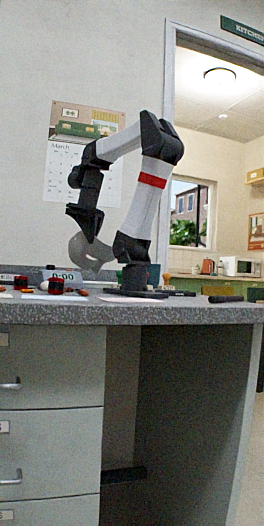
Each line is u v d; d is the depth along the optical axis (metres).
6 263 1.224
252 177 4.554
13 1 1.166
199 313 0.667
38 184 1.249
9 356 0.592
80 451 0.641
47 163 1.253
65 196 1.281
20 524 0.604
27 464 0.607
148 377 1.297
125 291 0.839
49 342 0.615
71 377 0.630
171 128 0.828
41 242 1.262
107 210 1.339
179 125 4.676
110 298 0.720
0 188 1.204
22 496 0.605
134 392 1.408
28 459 0.608
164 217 1.409
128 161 1.359
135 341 1.400
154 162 0.787
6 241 1.221
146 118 0.790
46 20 1.217
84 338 0.636
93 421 0.648
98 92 1.305
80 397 0.637
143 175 0.819
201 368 0.957
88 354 0.639
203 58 2.985
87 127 1.296
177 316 0.652
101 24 1.293
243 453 0.776
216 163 4.956
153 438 1.222
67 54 1.255
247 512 1.178
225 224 5.039
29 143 1.229
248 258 4.631
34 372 0.608
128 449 1.411
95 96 1.302
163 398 1.168
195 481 0.932
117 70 1.326
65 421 0.629
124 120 1.344
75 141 1.283
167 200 1.410
